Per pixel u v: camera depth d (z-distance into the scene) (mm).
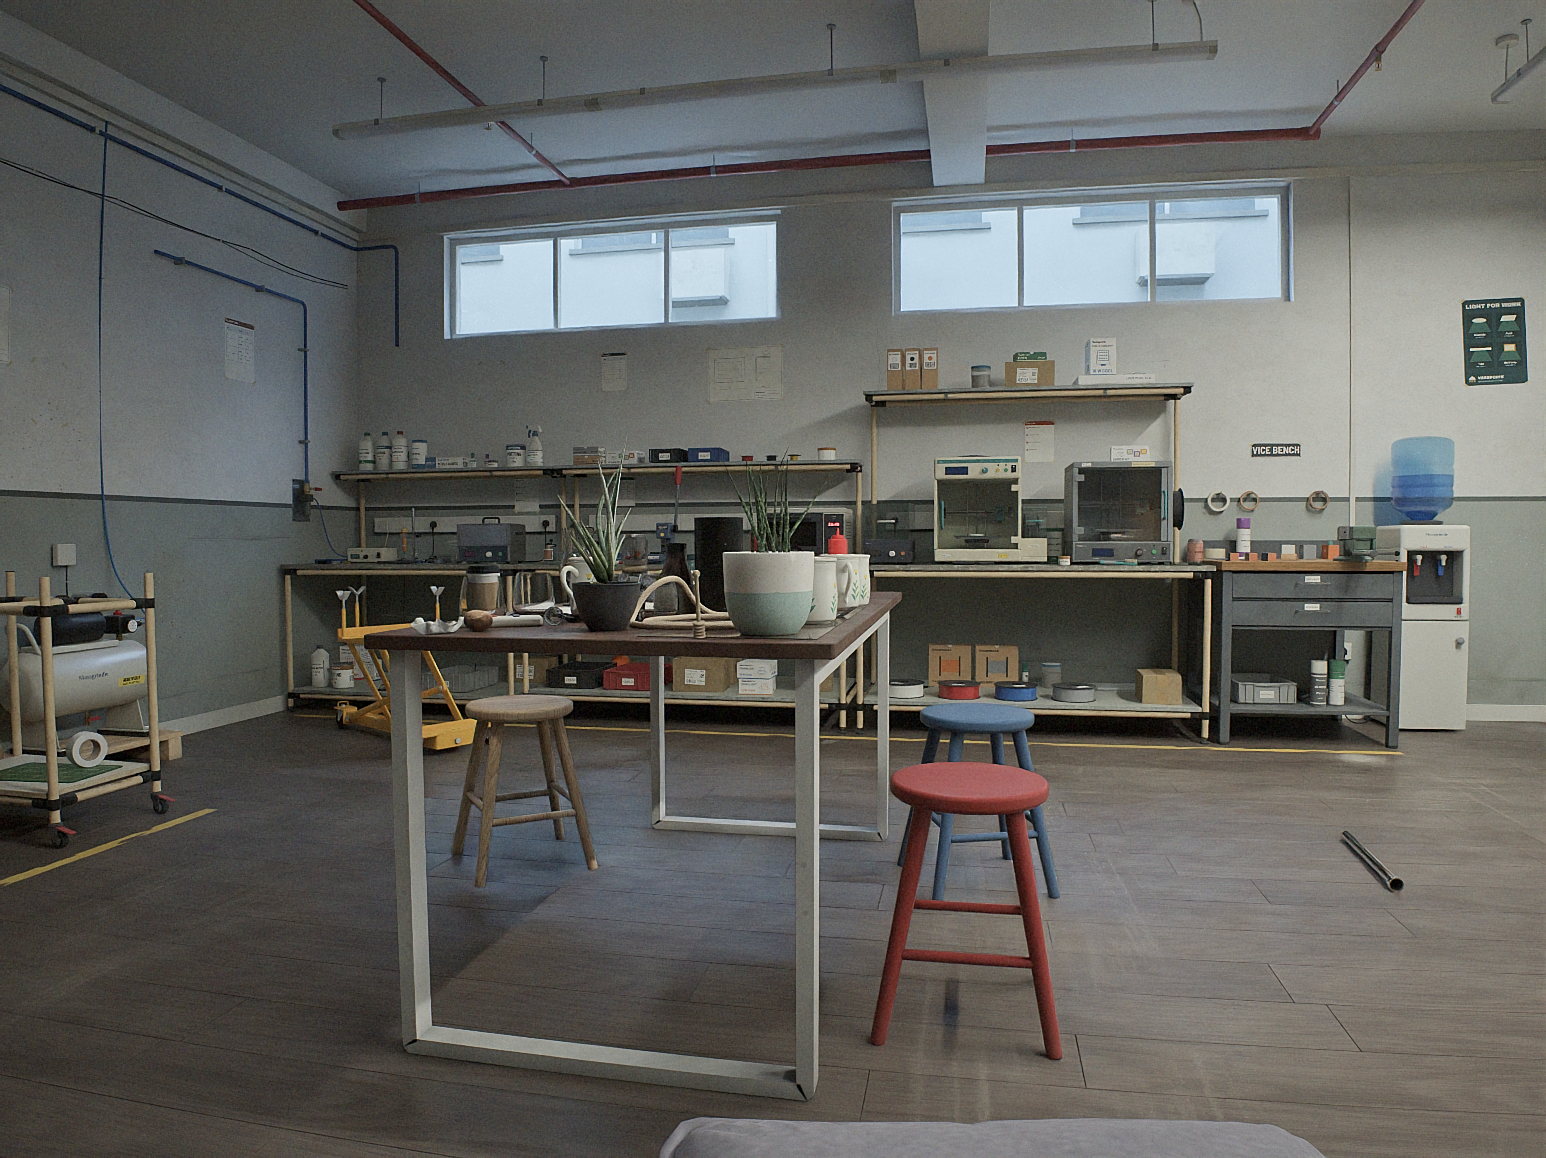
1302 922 2246
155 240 4304
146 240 4254
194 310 4549
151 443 4312
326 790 3512
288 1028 1768
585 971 2034
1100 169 4956
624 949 2147
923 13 3377
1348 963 2016
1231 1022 1781
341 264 5658
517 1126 1477
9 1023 1743
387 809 3268
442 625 1652
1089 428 5021
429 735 4022
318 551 5491
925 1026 1794
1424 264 4670
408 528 5765
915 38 3863
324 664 5213
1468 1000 1827
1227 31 3753
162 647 4384
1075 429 5035
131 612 4210
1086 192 4996
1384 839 2856
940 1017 1828
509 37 3829
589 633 1660
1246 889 2473
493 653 5724
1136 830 3004
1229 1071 1612
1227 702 4231
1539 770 3652
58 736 3843
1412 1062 1613
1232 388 4875
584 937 2212
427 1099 1546
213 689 4697
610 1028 1791
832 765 3924
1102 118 4598
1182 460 4936
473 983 1972
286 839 2922
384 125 4123
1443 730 4470
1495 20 3570
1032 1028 1780
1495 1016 1758
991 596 5152
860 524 5204
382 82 4170
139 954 2072
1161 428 4950
